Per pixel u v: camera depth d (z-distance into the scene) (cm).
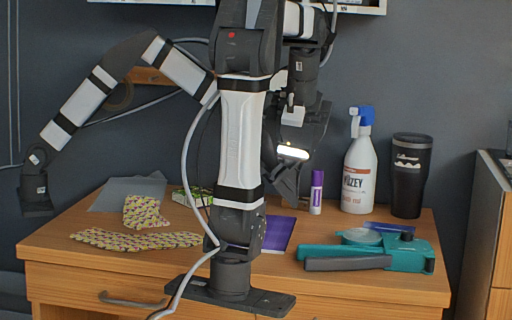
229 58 98.6
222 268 103.4
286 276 117.4
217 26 99.5
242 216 103.7
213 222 104.7
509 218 120.3
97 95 143.3
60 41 169.0
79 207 148.7
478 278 137.4
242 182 102.1
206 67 148.9
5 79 174.1
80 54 168.9
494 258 123.8
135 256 122.9
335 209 156.1
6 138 177.9
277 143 132.2
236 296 104.1
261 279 117.8
